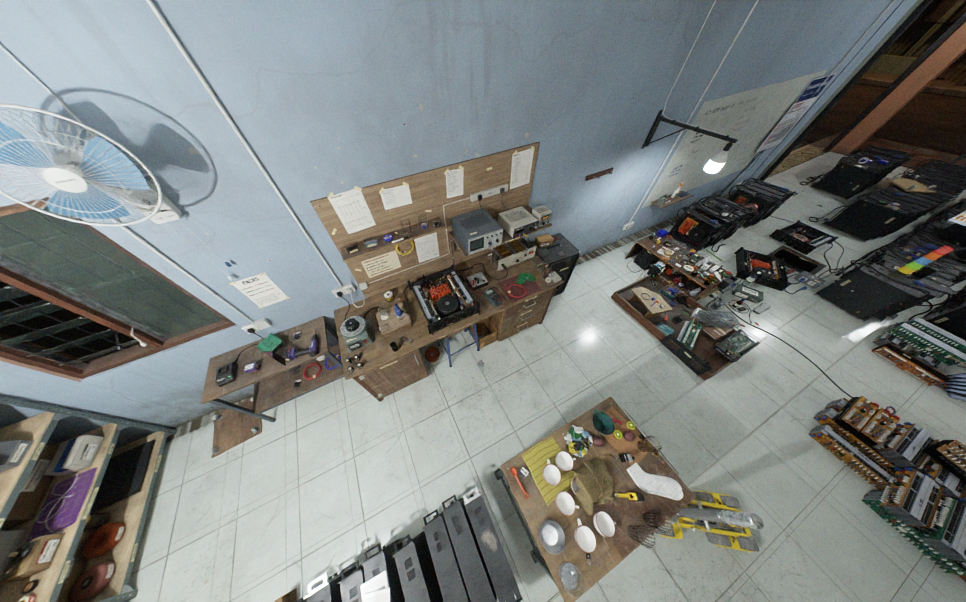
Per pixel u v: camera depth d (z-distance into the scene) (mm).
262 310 2029
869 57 3508
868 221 3691
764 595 1687
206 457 2355
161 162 1208
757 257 3588
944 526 1699
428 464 2242
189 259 1547
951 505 1766
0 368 1507
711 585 1725
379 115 1463
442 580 1477
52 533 1656
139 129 1109
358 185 1683
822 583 1709
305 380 2473
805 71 3063
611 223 3560
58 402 1812
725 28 2108
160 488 2217
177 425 2521
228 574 1862
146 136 1132
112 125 1070
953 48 4246
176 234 1431
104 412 2040
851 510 1931
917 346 2589
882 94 4865
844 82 3695
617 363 2756
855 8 2661
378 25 1210
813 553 1798
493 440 2339
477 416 2477
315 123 1361
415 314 2281
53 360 1656
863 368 2605
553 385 2636
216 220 1468
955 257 2862
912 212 3429
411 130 1593
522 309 2561
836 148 5591
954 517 1723
